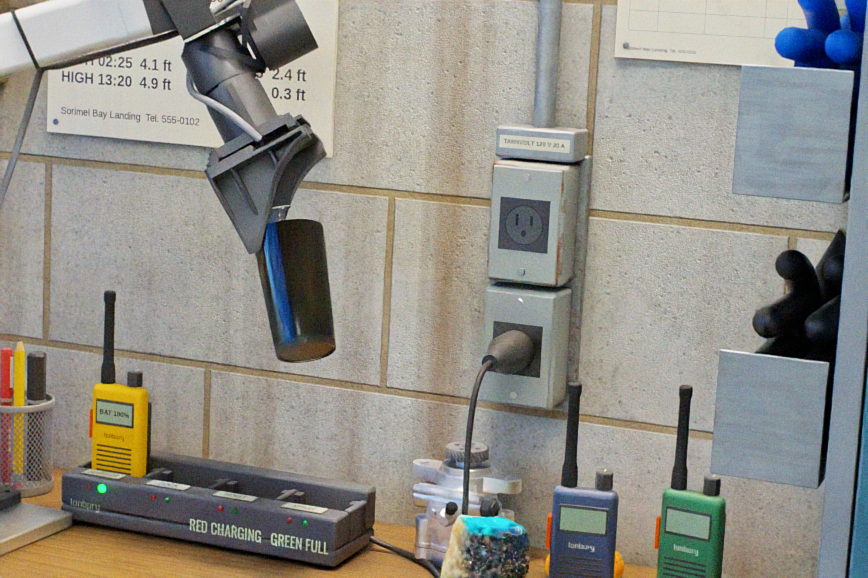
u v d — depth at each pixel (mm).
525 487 1843
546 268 1738
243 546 1765
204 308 1953
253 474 1834
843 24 1485
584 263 1783
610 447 1804
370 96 1849
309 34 1721
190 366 1969
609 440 1803
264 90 1730
